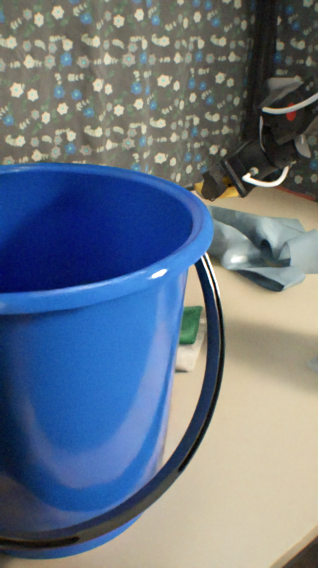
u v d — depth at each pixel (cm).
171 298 33.5
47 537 34.4
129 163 114.6
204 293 47.1
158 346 34.4
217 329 46.0
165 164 121.1
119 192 46.8
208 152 129.5
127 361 32.1
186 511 44.6
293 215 114.3
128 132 111.1
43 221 49.5
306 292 81.8
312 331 71.5
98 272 51.5
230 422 54.8
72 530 36.0
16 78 90.9
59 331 28.1
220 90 122.6
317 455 50.9
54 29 93.1
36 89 94.5
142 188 45.0
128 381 33.2
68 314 27.7
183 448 42.7
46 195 48.4
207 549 41.3
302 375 62.5
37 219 49.3
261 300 79.1
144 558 40.5
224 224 95.1
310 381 61.5
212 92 122.0
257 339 69.4
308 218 112.9
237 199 123.3
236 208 117.3
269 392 59.5
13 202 47.8
